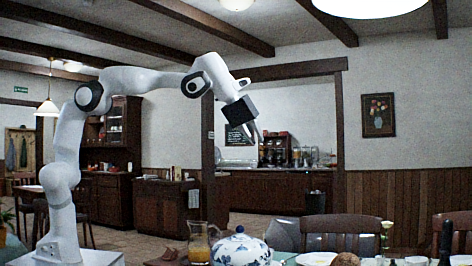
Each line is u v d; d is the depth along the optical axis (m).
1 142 8.721
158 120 5.905
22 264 1.178
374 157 4.219
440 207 3.764
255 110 1.368
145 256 4.186
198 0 3.329
